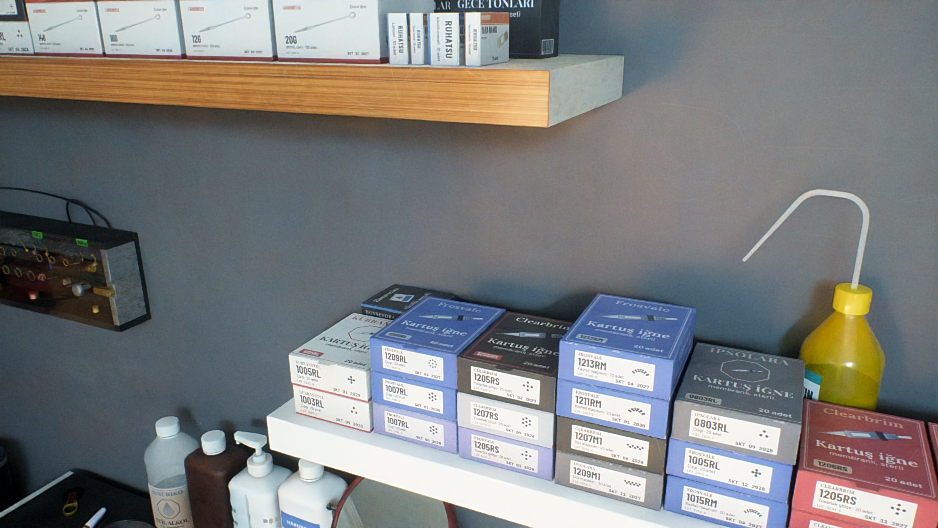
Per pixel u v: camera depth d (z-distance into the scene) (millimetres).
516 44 694
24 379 1419
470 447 711
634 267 810
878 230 693
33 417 1447
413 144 884
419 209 908
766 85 697
